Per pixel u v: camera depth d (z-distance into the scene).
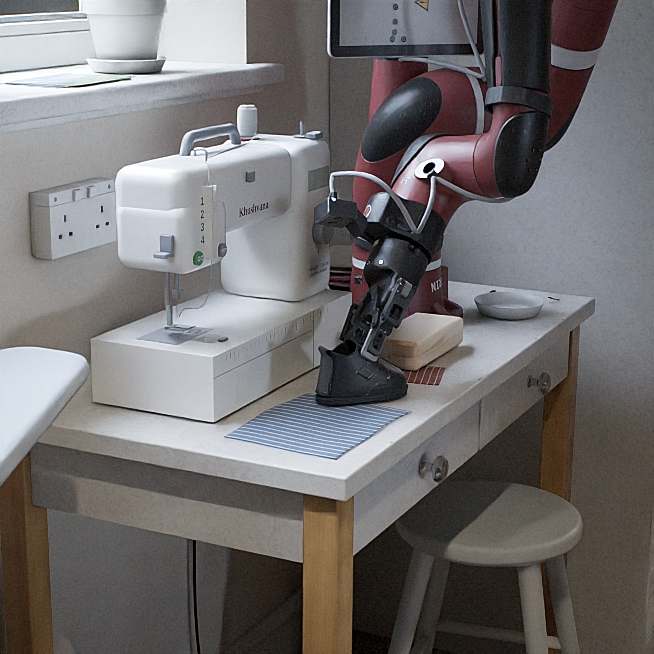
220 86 2.160
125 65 2.086
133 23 2.075
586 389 2.497
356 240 2.156
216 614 2.447
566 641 2.363
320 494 1.551
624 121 2.362
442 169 1.830
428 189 1.849
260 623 2.589
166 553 2.272
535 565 2.137
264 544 1.638
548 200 2.451
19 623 1.821
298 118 2.497
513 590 2.650
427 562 2.189
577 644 2.374
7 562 1.807
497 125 1.792
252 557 2.542
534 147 1.795
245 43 2.304
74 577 2.049
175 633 2.328
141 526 1.713
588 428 2.512
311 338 1.907
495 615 2.679
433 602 2.417
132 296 2.096
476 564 2.114
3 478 1.206
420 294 2.153
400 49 2.091
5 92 1.819
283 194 1.871
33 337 1.895
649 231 2.384
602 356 2.470
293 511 1.610
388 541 2.748
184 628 2.353
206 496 1.659
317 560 1.594
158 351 1.710
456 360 1.981
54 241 1.855
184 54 2.359
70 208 1.877
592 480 2.530
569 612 2.345
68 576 2.035
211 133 1.812
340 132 2.598
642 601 2.539
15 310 1.854
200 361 1.686
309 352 1.907
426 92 2.020
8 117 1.725
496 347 2.049
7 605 1.823
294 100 2.476
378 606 2.791
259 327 1.811
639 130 2.354
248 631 2.557
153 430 1.680
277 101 2.421
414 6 2.083
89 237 1.923
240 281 1.961
